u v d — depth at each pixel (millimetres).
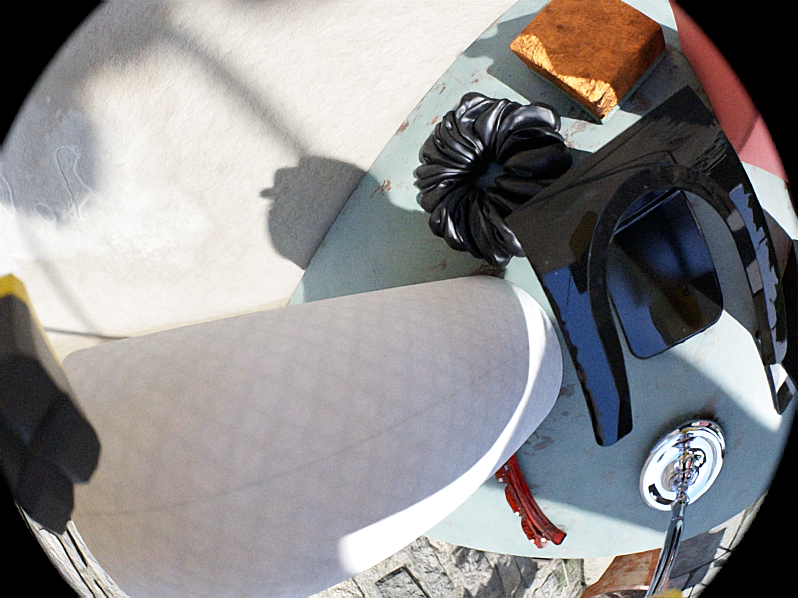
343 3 98
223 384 63
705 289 70
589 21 53
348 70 159
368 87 182
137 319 325
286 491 55
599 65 66
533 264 61
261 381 68
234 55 107
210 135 160
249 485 51
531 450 175
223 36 87
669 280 88
